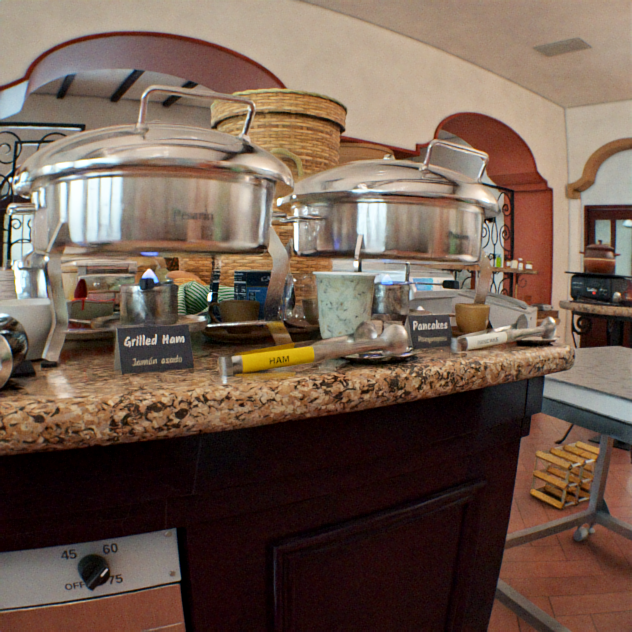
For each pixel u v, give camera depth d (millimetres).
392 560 802
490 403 849
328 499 716
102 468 517
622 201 6447
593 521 1927
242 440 605
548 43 4808
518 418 903
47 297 795
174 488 564
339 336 719
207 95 611
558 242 6997
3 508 458
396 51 5085
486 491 917
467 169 8271
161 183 609
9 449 424
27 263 1236
